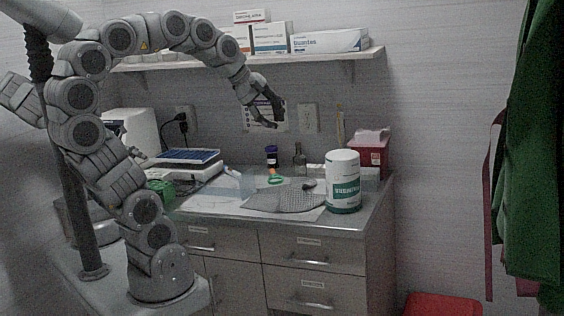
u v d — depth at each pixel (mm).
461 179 1678
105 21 990
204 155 1879
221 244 1565
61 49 989
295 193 1541
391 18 1588
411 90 1642
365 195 1558
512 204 810
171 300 1156
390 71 1648
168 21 1061
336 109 1771
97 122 984
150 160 1893
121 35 986
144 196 1083
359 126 1758
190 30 1104
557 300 815
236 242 1537
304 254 1450
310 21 1698
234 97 1921
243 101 1242
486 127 1587
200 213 1555
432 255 1817
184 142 2093
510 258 838
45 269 1796
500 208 864
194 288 1197
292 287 1511
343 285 1433
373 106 1713
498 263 1727
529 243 803
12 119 1647
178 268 1155
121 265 1349
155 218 1112
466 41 1523
